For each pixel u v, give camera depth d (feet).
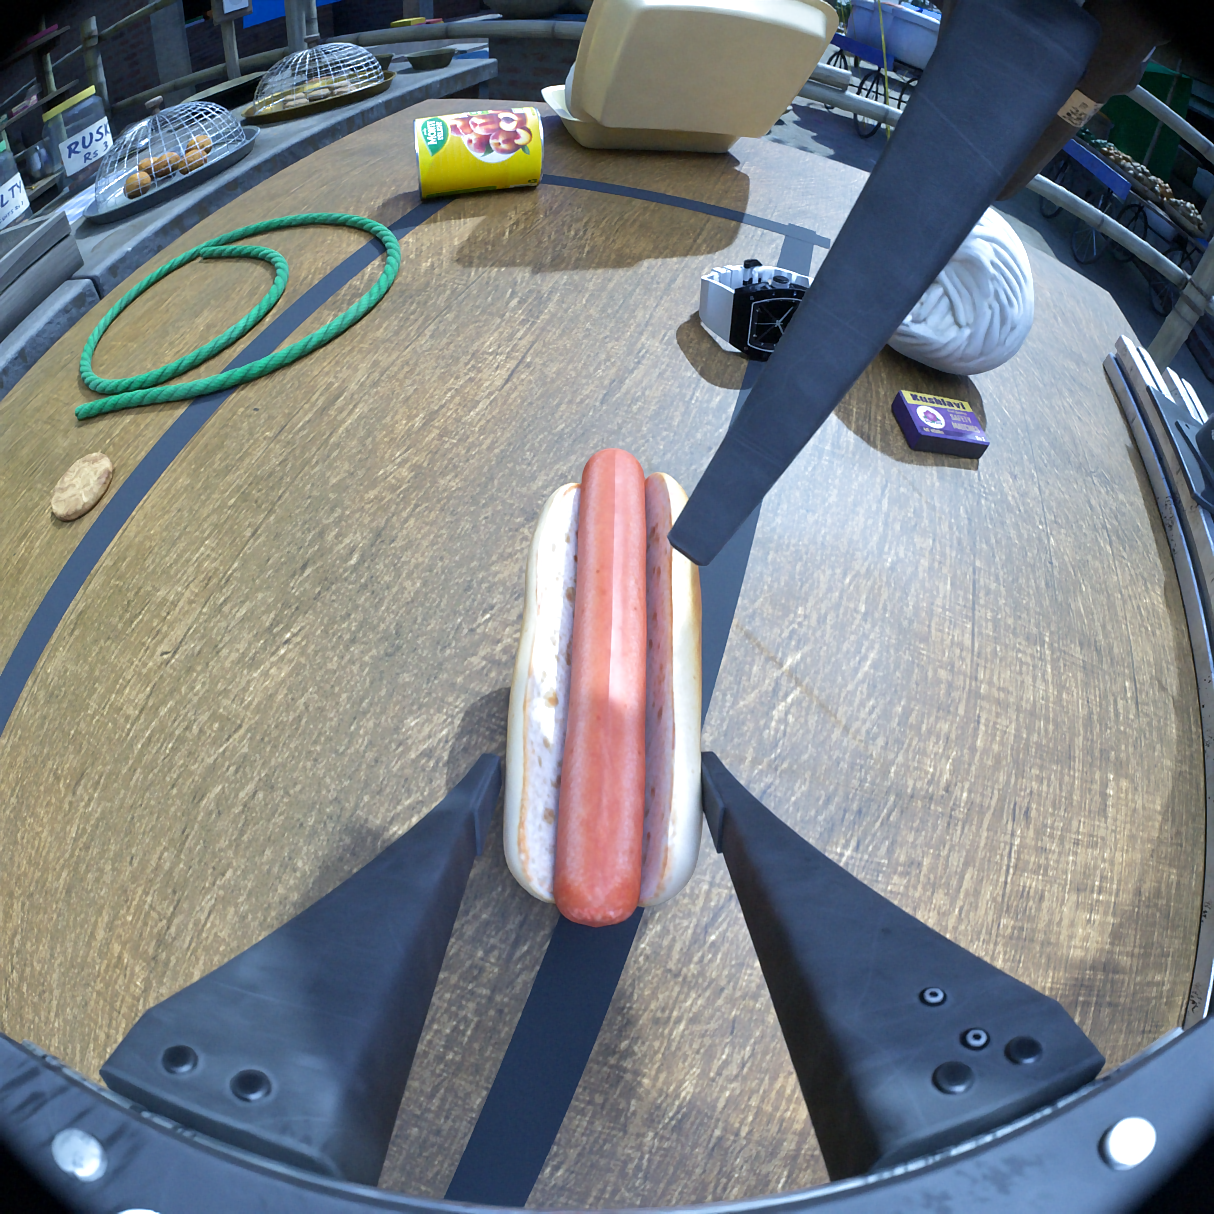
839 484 0.922
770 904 0.267
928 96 0.166
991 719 0.728
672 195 1.483
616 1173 0.433
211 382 0.938
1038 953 0.556
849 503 0.903
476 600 0.773
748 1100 0.483
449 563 0.798
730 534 0.347
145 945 0.499
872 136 12.110
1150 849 0.618
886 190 0.207
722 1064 0.507
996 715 0.731
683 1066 0.505
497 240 1.269
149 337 1.073
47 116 1.404
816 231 1.448
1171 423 0.970
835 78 3.082
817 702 0.730
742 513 0.337
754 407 0.304
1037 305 1.454
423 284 1.153
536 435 0.927
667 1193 0.420
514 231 1.297
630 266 1.226
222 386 0.950
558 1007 0.534
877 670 0.758
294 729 0.666
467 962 0.553
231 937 0.528
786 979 0.226
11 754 0.580
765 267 1.122
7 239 1.089
